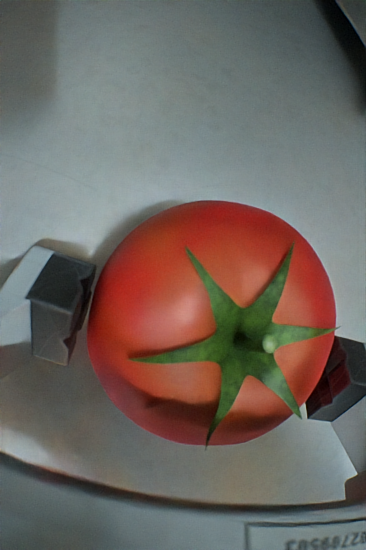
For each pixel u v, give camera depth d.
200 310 0.057
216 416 0.055
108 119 0.100
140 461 0.096
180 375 0.057
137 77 0.104
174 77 0.107
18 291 0.055
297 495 0.109
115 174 0.100
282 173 0.114
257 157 0.112
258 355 0.062
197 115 0.108
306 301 0.061
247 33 0.117
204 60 0.110
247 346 0.057
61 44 0.097
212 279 0.056
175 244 0.059
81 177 0.097
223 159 0.109
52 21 0.097
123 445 0.095
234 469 0.103
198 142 0.107
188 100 0.107
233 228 0.062
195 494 0.100
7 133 0.092
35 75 0.095
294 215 0.114
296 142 0.117
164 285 0.057
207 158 0.108
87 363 0.095
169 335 0.056
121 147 0.101
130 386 0.059
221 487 0.102
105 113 0.100
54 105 0.096
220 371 0.060
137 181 0.102
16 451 0.087
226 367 0.060
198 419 0.059
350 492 0.058
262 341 0.053
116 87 0.102
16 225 0.092
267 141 0.114
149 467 0.097
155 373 0.057
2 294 0.053
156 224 0.064
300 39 0.125
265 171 0.112
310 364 0.064
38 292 0.056
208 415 0.059
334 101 0.125
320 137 0.120
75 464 0.091
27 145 0.094
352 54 0.134
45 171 0.095
